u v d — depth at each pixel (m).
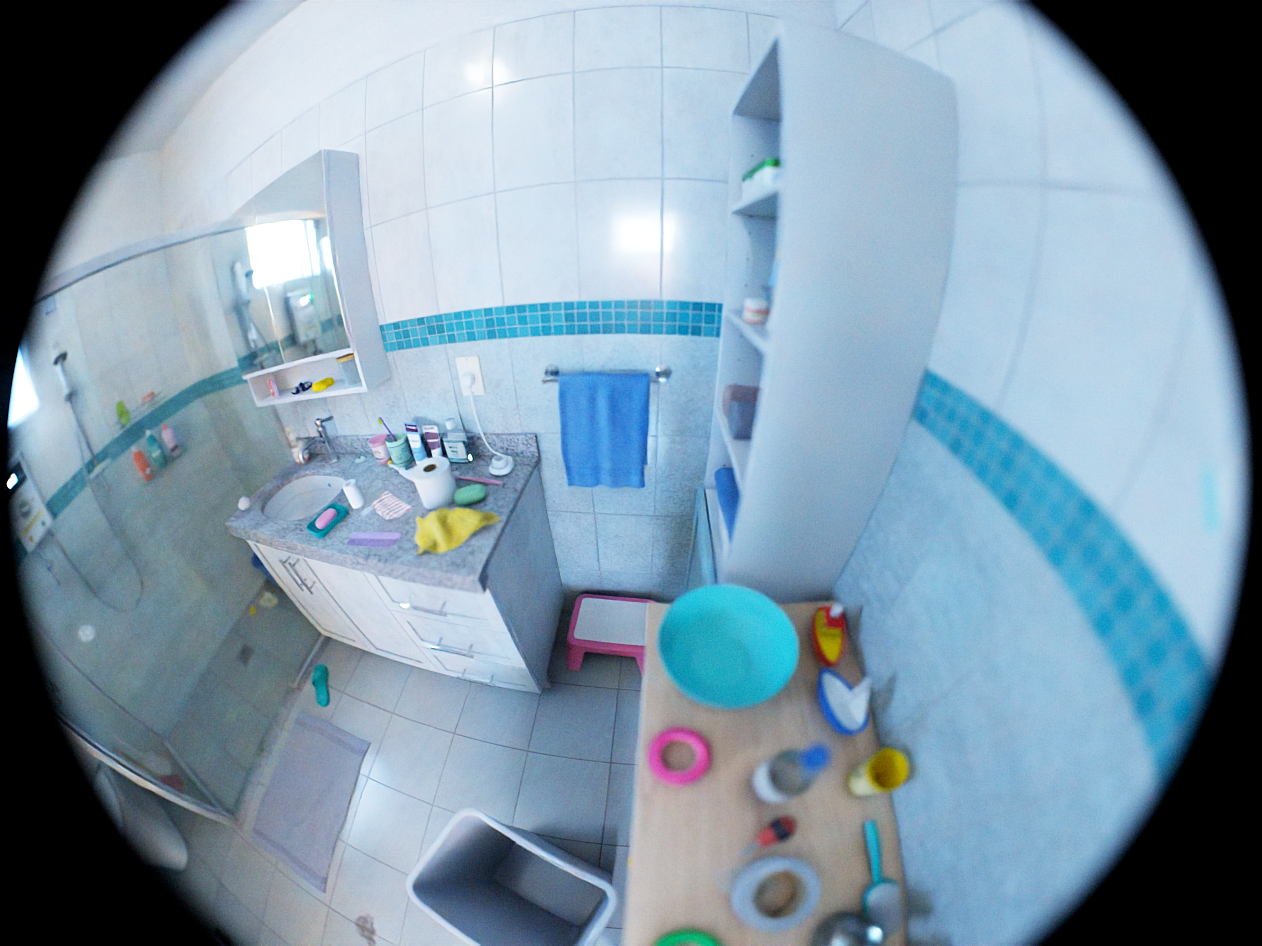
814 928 0.194
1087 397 0.158
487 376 0.955
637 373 0.866
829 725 0.481
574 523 1.252
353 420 1.065
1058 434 0.202
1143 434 0.092
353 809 0.698
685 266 0.759
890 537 0.540
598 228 0.718
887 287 0.381
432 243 0.735
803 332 0.439
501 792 0.890
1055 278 0.166
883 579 0.547
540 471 1.133
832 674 0.528
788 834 0.316
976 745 0.235
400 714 1.074
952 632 0.348
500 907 0.459
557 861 0.452
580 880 0.652
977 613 0.308
